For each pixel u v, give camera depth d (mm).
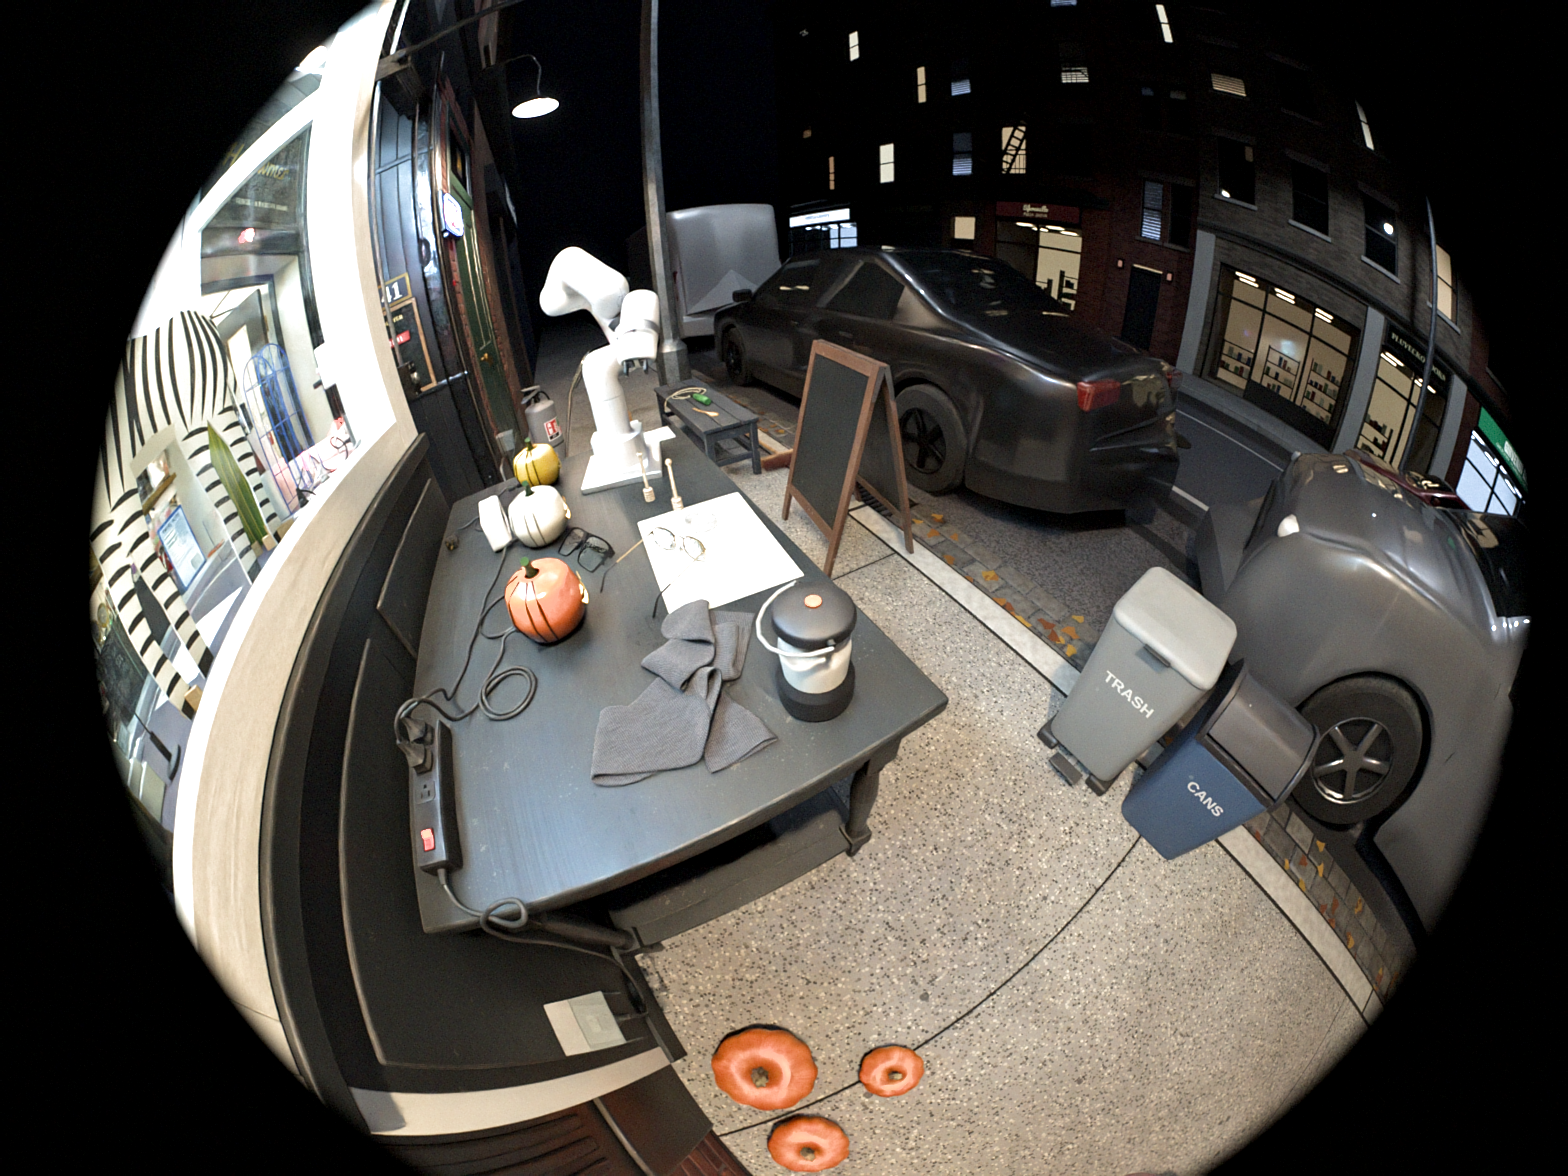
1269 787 543
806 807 957
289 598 267
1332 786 712
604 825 382
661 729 470
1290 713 577
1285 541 934
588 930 516
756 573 688
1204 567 1596
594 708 496
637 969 736
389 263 1058
